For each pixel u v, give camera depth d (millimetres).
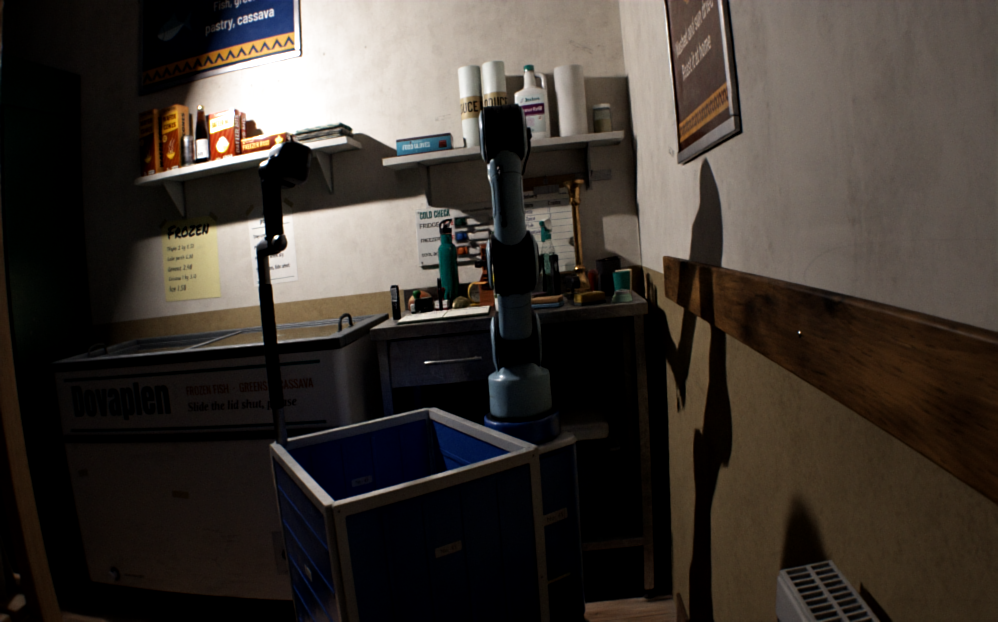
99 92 2748
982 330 409
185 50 2694
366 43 2642
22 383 2250
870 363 601
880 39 546
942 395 459
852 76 622
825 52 684
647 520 2178
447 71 2628
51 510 2345
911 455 548
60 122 2560
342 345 2063
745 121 1040
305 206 2713
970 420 415
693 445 1712
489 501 1385
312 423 2075
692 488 1750
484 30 2605
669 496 2187
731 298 1157
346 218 2704
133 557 2178
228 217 2742
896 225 561
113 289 2814
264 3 2652
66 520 2440
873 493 635
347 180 2691
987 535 409
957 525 457
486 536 1383
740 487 1229
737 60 1044
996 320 401
